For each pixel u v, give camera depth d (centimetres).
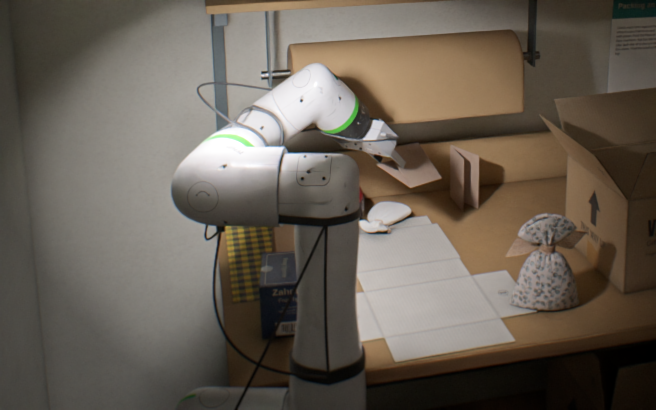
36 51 220.7
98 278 236.5
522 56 222.6
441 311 192.5
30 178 226.7
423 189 251.0
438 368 177.2
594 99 228.8
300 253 143.0
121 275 237.8
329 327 142.5
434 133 251.6
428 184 251.1
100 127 228.4
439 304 195.1
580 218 216.3
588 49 258.0
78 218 231.8
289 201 140.7
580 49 257.4
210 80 232.8
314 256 141.4
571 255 216.5
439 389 269.5
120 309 239.7
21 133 223.2
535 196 248.3
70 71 223.6
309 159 143.6
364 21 239.7
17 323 206.0
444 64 217.7
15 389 200.0
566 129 222.8
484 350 179.5
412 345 180.6
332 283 142.0
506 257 215.5
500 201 245.3
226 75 233.6
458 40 222.1
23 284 215.2
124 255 236.9
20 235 214.9
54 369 238.7
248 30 232.5
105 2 222.3
